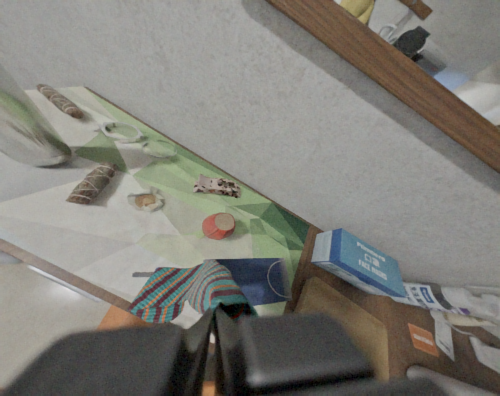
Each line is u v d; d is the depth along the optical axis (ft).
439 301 1.171
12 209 0.681
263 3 0.575
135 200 0.901
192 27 0.713
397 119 0.672
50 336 2.215
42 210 0.719
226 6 0.619
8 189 0.711
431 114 0.583
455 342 1.337
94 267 0.686
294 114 0.820
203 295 0.427
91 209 0.798
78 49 1.047
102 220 0.792
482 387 1.191
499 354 1.287
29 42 1.172
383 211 1.059
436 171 0.760
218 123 1.050
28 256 0.628
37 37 1.107
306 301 0.988
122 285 0.691
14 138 0.627
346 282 1.213
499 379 1.309
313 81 0.687
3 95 0.522
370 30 0.497
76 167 0.878
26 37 1.147
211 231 0.821
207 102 0.966
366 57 0.541
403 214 1.015
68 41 1.030
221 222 0.824
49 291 2.431
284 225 1.272
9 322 2.144
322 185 1.097
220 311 0.318
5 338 2.068
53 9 0.907
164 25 0.750
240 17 0.627
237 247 1.004
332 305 1.046
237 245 1.011
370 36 0.505
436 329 1.327
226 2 0.611
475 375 1.228
